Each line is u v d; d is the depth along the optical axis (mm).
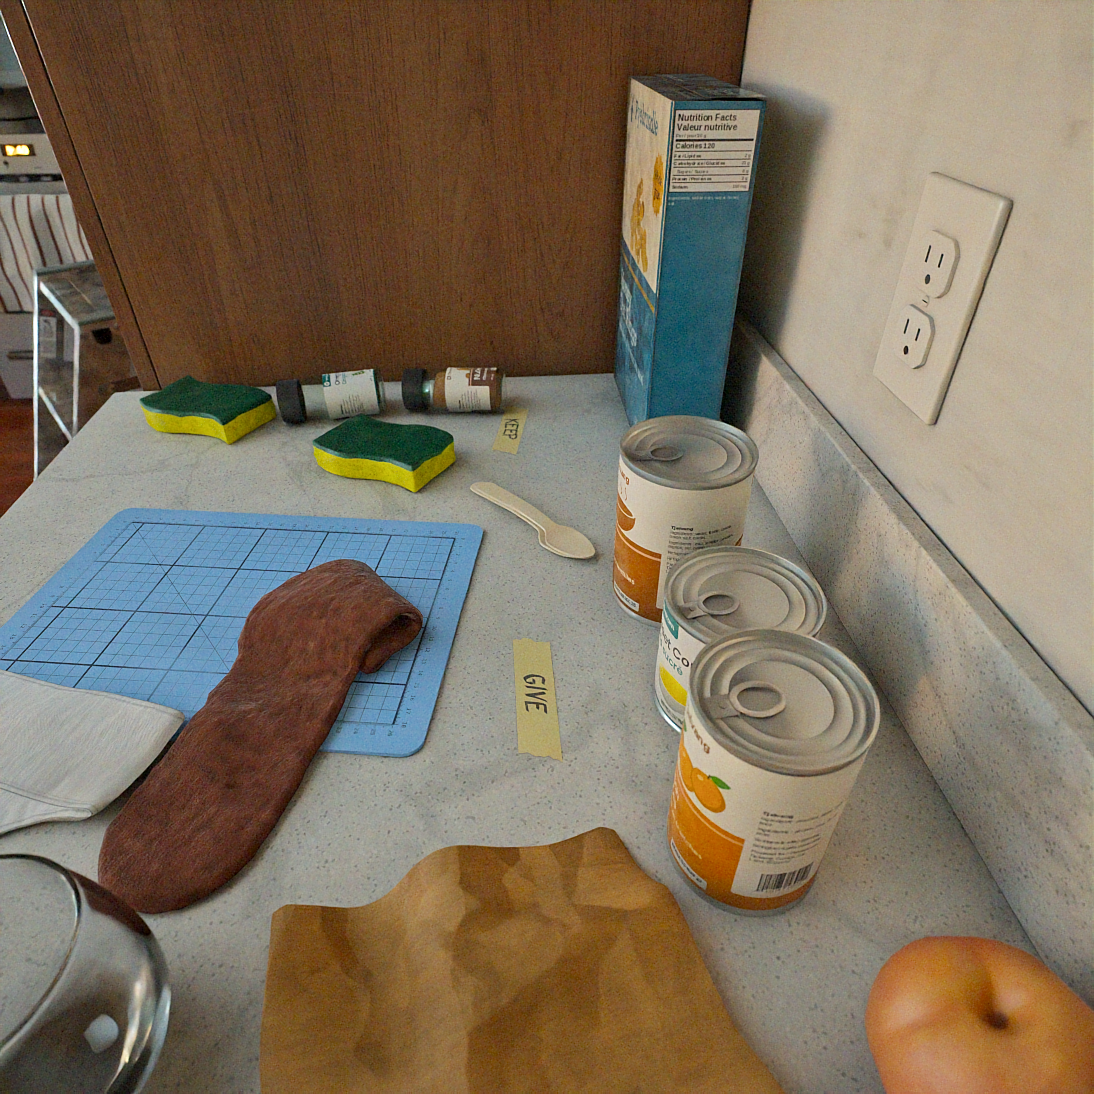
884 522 423
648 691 437
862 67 449
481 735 411
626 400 723
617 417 725
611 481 628
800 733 279
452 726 416
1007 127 329
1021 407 330
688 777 308
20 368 2625
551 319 772
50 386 1669
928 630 385
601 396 763
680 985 289
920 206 388
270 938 303
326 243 704
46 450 1743
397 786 384
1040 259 314
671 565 447
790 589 393
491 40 619
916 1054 236
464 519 582
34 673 443
